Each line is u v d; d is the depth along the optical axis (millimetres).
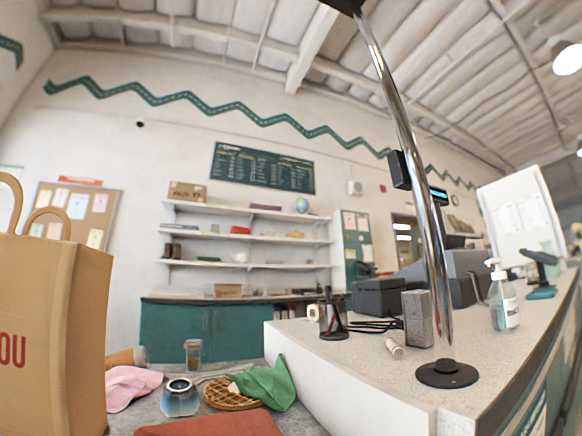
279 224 2700
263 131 3063
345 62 3382
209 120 2742
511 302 330
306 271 2647
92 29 2080
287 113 3387
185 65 2857
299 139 3304
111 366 420
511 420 181
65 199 1681
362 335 500
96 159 1954
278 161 2995
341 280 2517
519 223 1418
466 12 2330
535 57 2781
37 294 166
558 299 422
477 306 628
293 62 3119
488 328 375
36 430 106
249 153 2838
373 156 3968
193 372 535
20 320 145
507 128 5164
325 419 312
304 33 2958
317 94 3894
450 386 193
